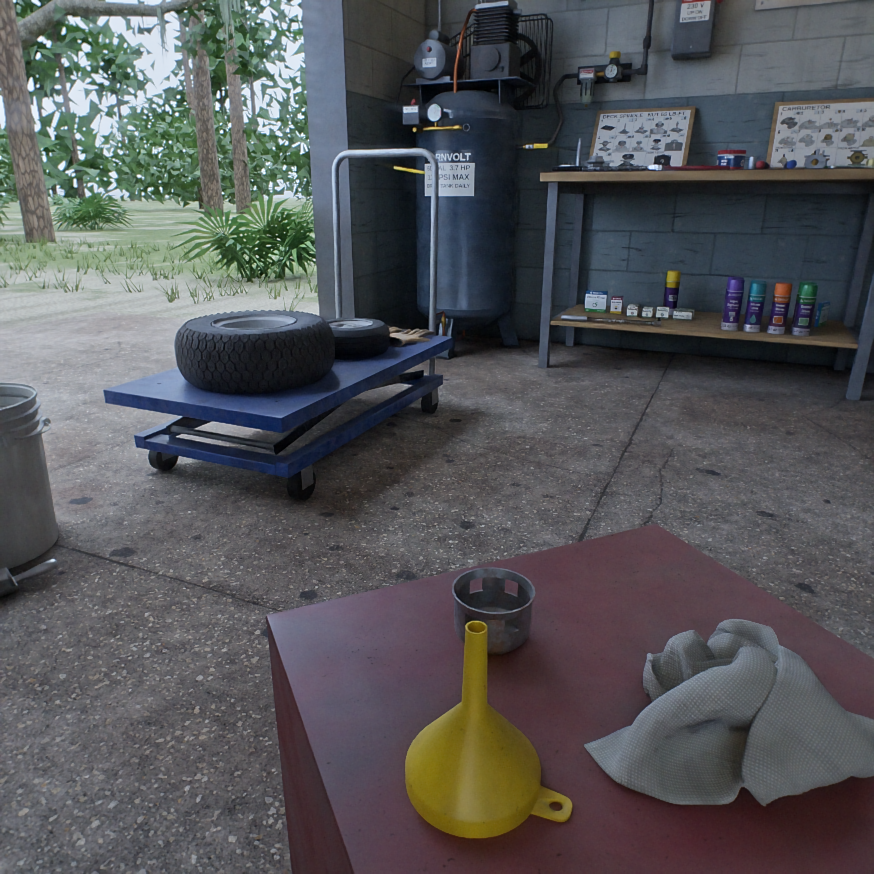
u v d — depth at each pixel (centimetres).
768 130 306.0
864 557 154.1
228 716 107.1
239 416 166.7
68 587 142.1
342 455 214.0
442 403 267.2
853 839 40.5
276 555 154.8
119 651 122.3
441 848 39.9
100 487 190.6
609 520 171.5
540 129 346.4
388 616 61.9
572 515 174.2
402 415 252.7
